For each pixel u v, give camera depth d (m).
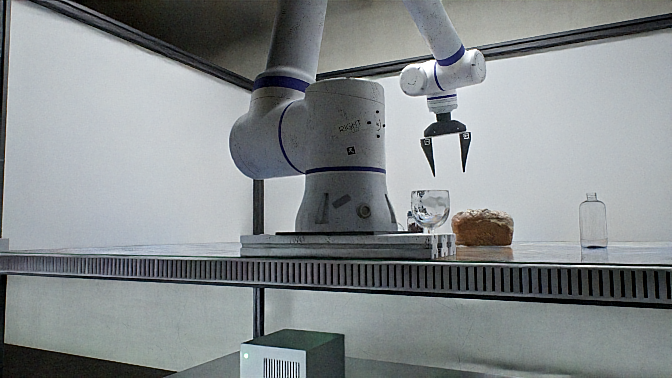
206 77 2.224
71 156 1.620
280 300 2.542
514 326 2.017
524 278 0.696
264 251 0.947
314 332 1.795
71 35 1.639
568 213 1.879
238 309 2.661
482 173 2.033
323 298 2.428
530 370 1.979
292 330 1.835
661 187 1.751
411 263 0.770
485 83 2.051
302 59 1.096
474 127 2.060
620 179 1.809
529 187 1.948
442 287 0.750
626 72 1.823
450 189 2.088
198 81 2.176
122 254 1.107
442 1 2.245
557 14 2.017
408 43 2.308
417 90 1.521
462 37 2.192
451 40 1.383
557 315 1.947
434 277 0.756
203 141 2.189
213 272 0.946
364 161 0.902
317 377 1.578
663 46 1.775
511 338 2.019
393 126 2.223
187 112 2.107
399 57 2.325
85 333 3.212
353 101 0.905
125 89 1.825
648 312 1.809
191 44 2.943
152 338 2.937
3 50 1.407
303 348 1.551
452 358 2.123
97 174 1.704
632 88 1.811
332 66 2.489
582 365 1.896
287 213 2.446
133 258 1.043
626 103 1.816
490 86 2.041
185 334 2.821
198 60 2.130
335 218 0.870
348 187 0.889
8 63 1.415
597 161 1.847
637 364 1.814
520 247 1.286
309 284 0.849
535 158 1.945
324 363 1.623
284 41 1.100
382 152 0.938
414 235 0.815
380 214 0.891
